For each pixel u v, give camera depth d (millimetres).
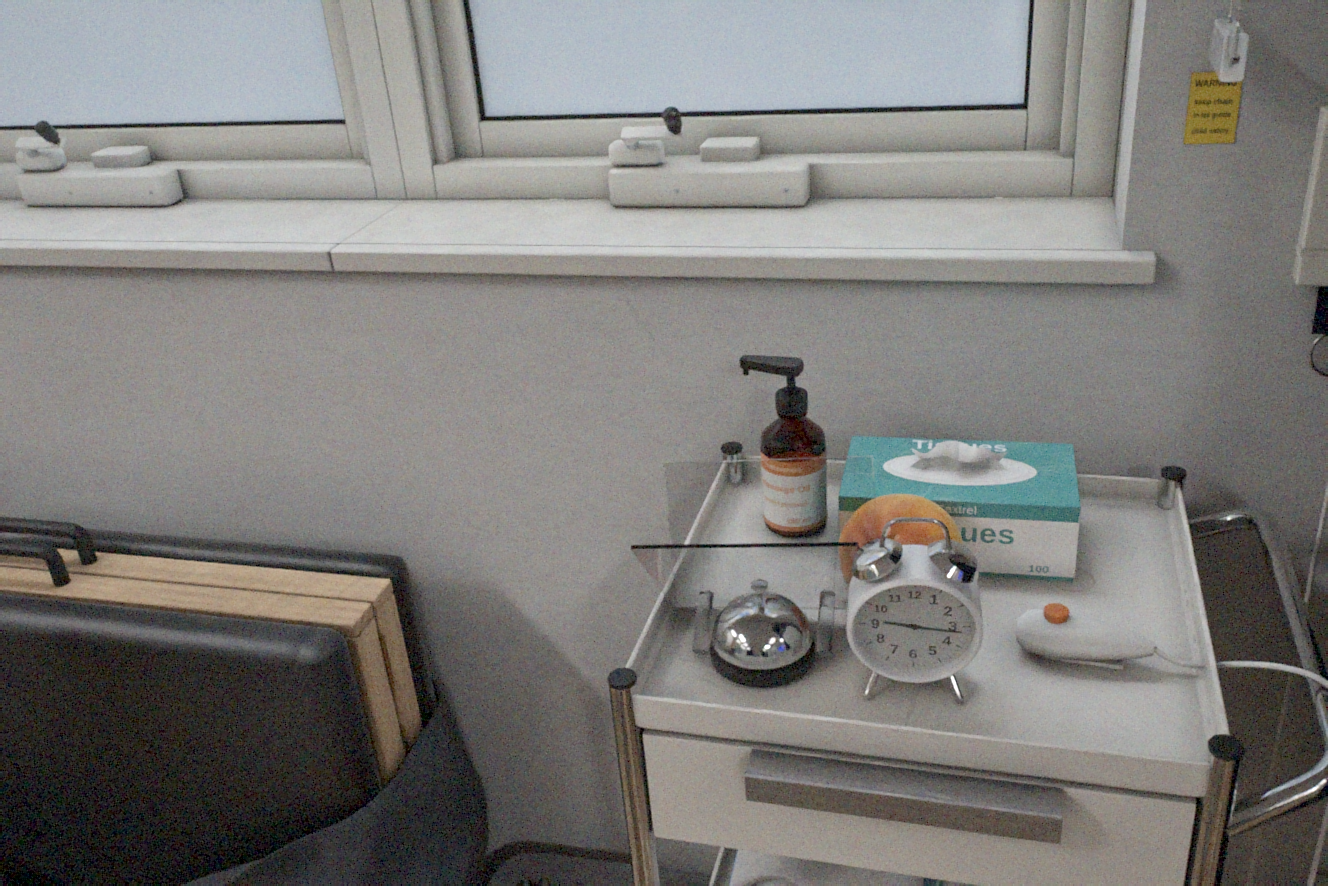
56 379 1523
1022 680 928
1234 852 1370
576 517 1403
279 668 1247
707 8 1314
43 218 1515
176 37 1503
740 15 1308
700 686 953
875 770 871
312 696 1253
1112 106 1197
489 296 1298
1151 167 1058
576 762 1588
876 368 1215
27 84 1594
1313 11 972
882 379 1219
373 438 1430
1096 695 906
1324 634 1218
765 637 933
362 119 1438
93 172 1524
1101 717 885
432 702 1456
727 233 1236
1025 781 850
